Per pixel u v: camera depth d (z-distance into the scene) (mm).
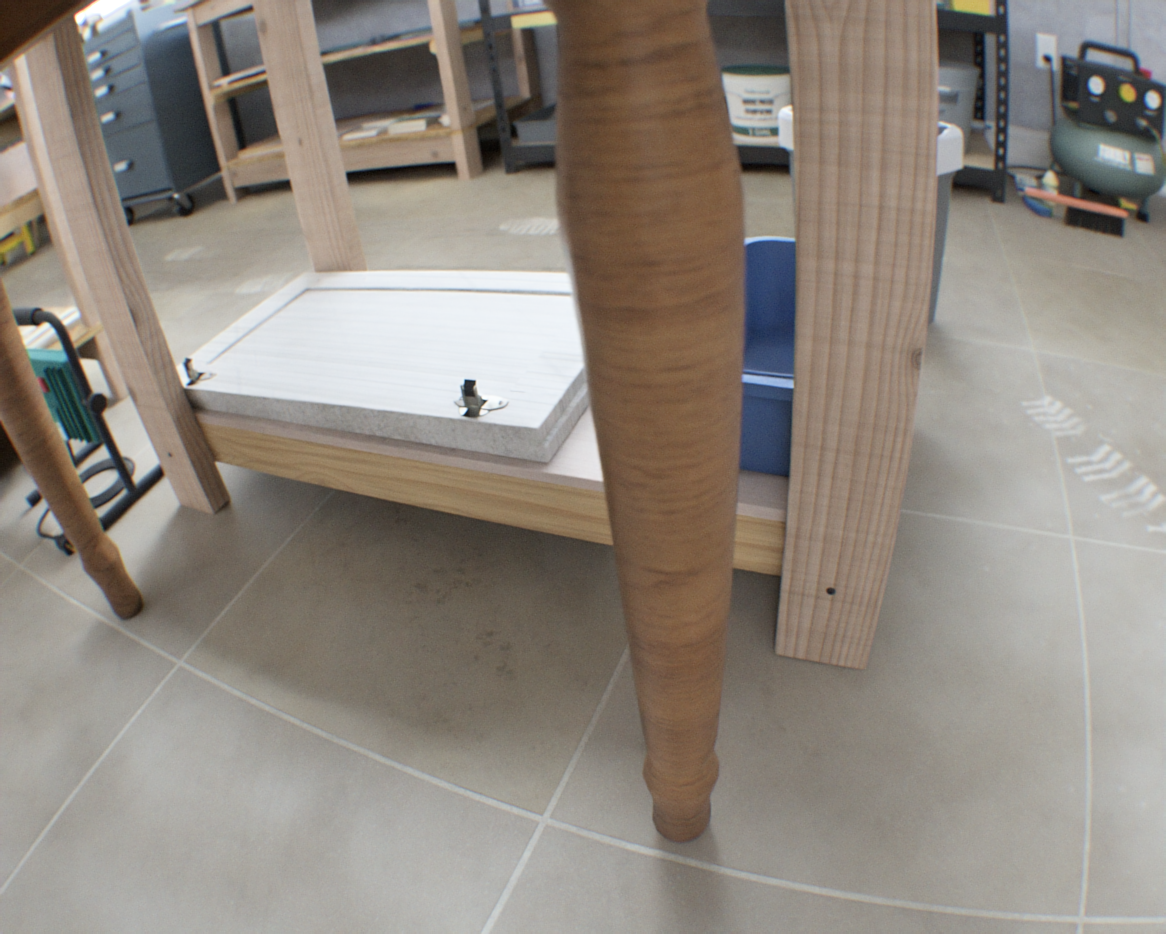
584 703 654
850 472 522
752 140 1875
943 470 838
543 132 2080
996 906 421
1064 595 649
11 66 896
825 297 454
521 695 669
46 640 780
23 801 578
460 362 826
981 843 469
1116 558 669
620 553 354
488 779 599
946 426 907
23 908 472
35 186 1067
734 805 549
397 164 2264
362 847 551
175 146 2441
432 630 748
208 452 930
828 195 414
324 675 711
